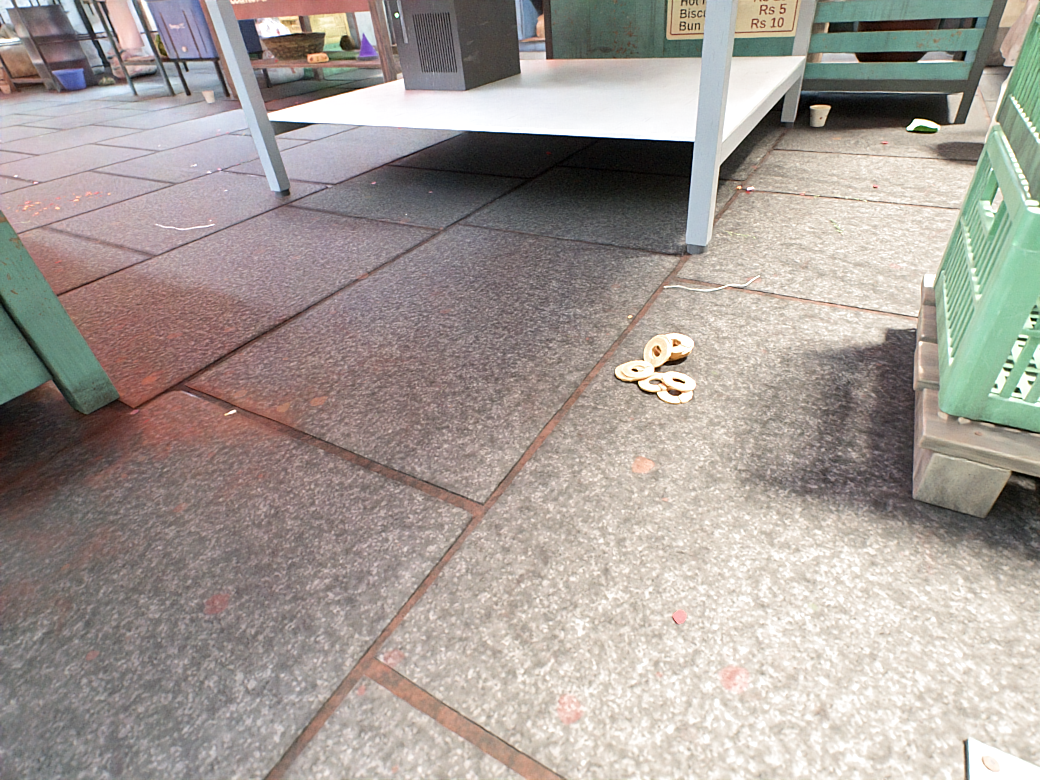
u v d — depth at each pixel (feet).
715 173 3.713
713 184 3.734
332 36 15.166
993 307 1.734
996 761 1.390
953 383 1.923
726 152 3.865
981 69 6.097
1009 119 2.081
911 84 6.447
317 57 10.924
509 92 5.723
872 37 6.412
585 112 4.622
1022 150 1.804
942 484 2.004
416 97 5.871
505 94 5.639
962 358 1.872
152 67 18.072
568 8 7.854
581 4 7.743
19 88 16.717
